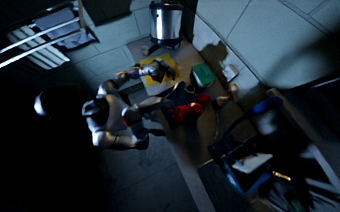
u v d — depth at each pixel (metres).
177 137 0.551
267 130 0.485
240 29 0.414
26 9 0.398
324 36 0.216
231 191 0.588
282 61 0.327
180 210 1.113
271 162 0.490
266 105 0.213
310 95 0.345
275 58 0.343
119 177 1.246
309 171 0.358
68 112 0.219
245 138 0.538
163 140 1.391
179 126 0.571
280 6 0.269
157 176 1.242
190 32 0.747
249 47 0.413
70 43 0.473
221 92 0.638
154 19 0.557
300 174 0.397
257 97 0.469
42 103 0.198
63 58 0.509
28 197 1.050
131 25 0.699
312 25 0.227
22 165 1.301
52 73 0.747
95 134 0.363
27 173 1.265
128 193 1.184
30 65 0.455
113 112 0.410
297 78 0.306
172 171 1.257
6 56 0.370
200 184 0.472
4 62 0.272
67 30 0.401
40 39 0.388
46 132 1.016
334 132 0.313
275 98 0.197
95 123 0.365
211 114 0.590
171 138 0.550
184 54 0.757
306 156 0.354
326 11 0.196
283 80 0.347
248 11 0.355
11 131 1.302
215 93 0.637
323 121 0.328
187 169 0.496
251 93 0.491
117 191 1.193
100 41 0.705
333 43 0.207
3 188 1.118
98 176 1.253
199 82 0.562
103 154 1.344
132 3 0.580
